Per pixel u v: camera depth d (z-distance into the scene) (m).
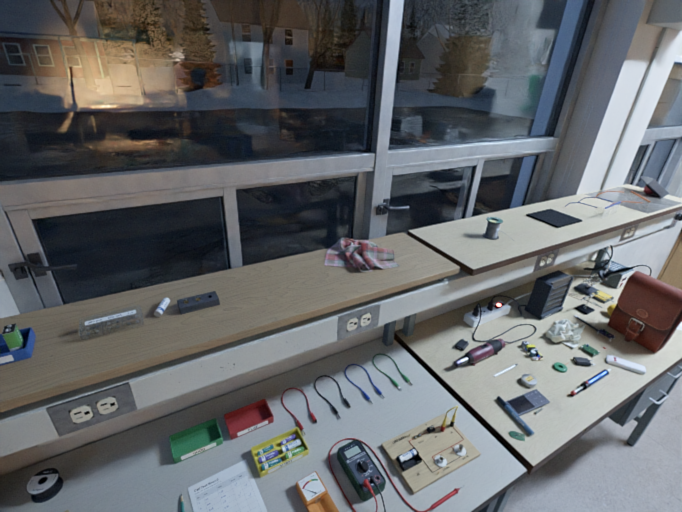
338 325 0.870
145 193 0.887
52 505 0.819
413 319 1.351
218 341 0.711
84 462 0.907
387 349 1.315
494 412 1.097
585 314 1.558
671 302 1.271
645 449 2.023
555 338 1.371
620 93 1.478
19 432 0.599
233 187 0.994
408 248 1.089
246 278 0.901
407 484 0.892
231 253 1.075
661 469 1.924
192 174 0.921
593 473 1.887
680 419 2.211
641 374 1.265
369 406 1.094
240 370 0.778
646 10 1.334
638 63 1.451
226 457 0.935
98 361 0.641
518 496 1.768
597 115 1.514
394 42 1.035
